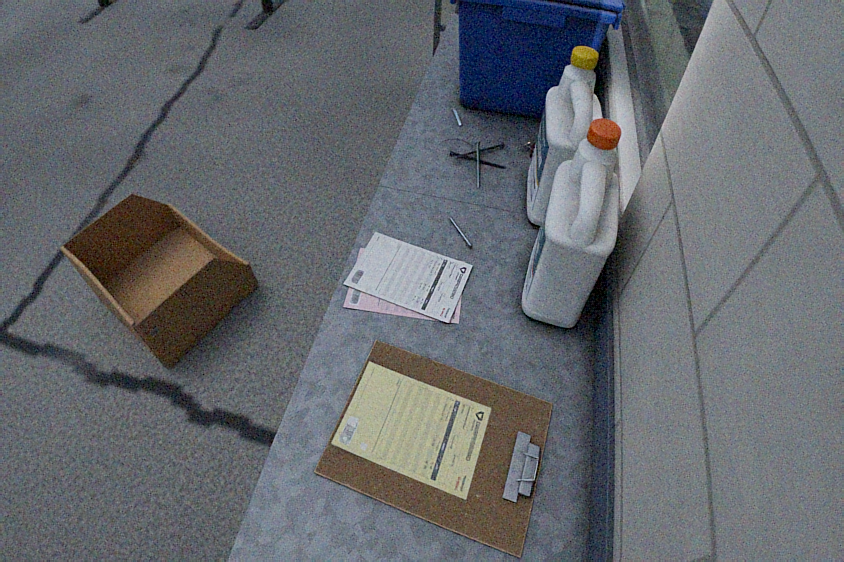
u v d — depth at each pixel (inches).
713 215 17.71
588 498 25.39
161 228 82.60
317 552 23.39
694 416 16.42
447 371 29.57
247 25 134.53
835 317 10.06
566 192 27.82
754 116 15.37
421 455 26.40
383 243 35.79
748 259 14.61
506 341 31.15
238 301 75.55
